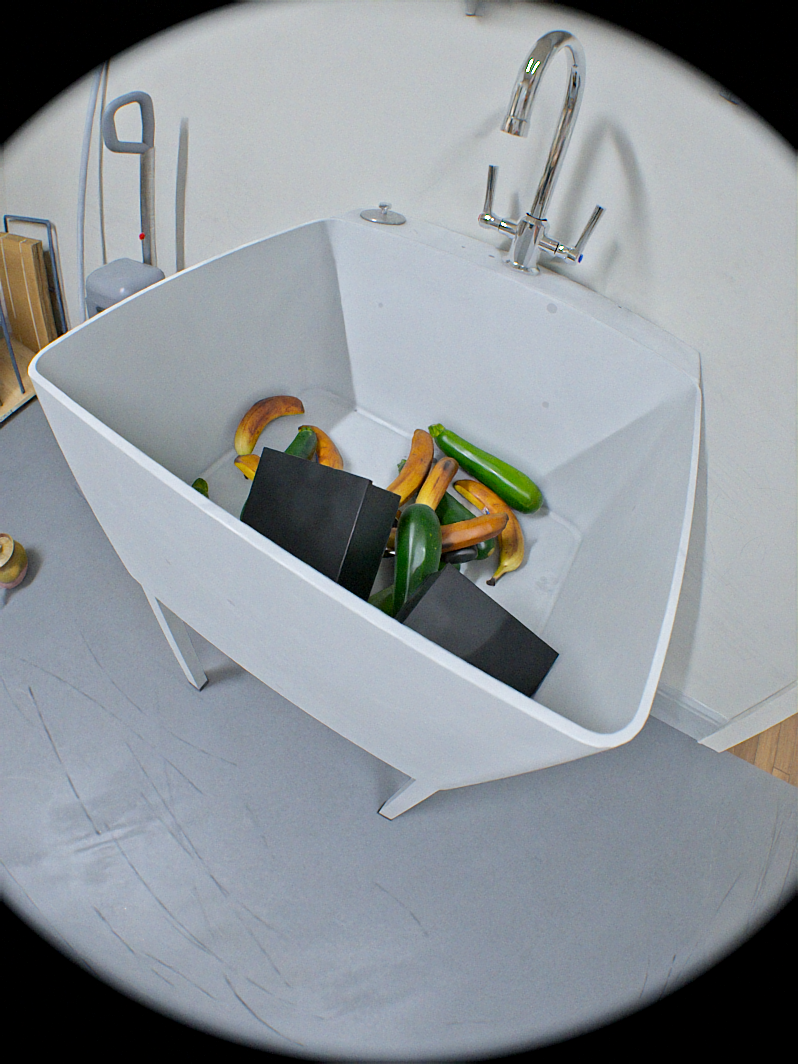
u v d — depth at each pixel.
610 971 0.683
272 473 0.536
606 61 0.355
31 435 1.369
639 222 0.513
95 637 1.033
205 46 0.534
